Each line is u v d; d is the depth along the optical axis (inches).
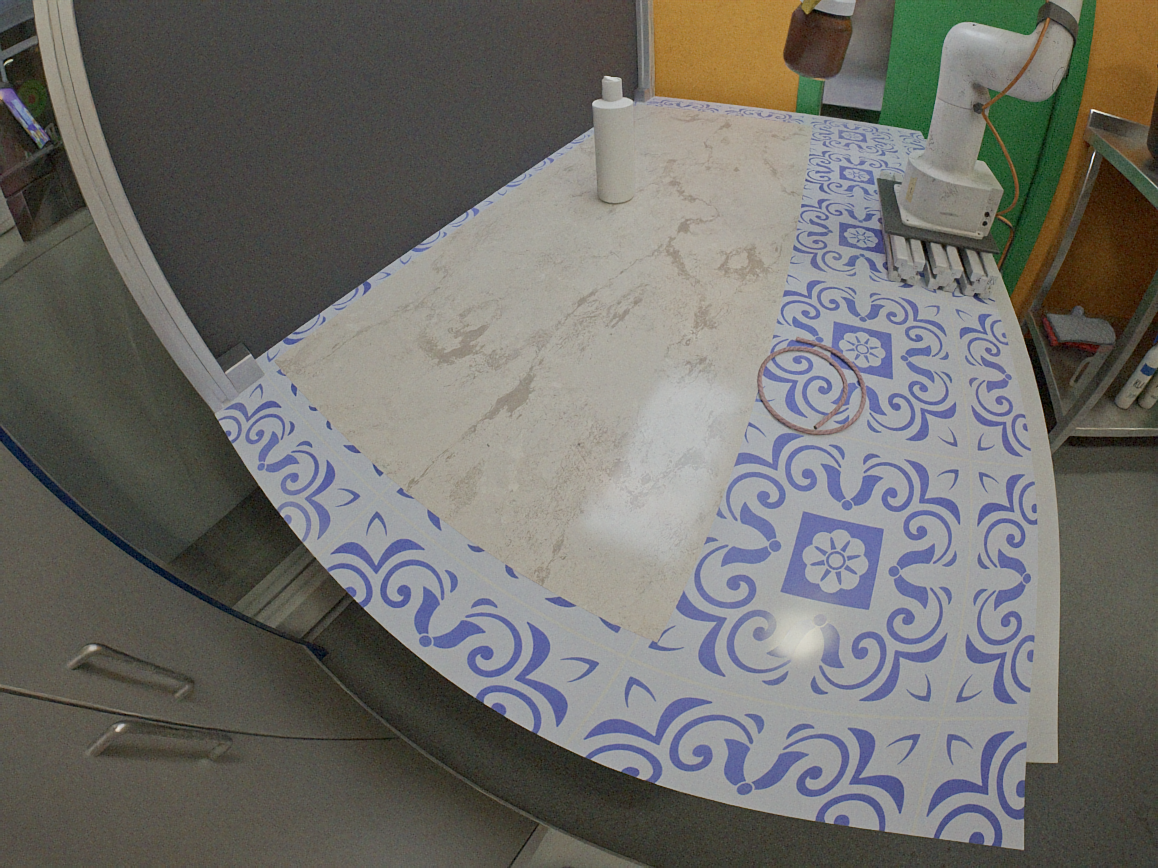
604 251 23.81
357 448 12.85
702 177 31.26
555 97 36.01
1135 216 25.69
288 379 15.55
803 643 6.37
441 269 22.97
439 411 14.62
